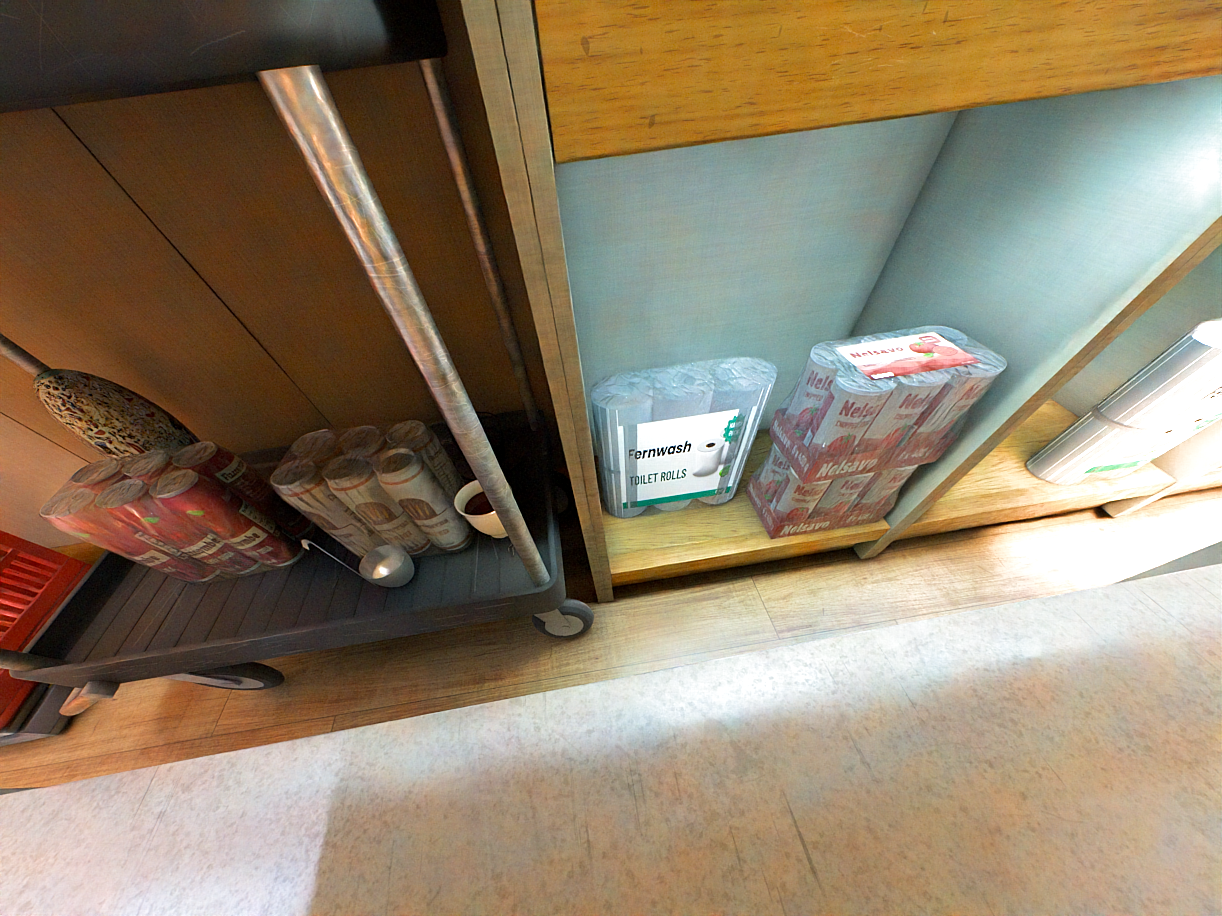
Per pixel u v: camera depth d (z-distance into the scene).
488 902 0.223
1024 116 0.321
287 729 0.538
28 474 0.557
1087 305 0.303
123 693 0.589
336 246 0.391
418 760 0.272
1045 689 0.269
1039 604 0.306
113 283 0.389
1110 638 0.286
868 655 0.292
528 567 0.341
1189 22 0.166
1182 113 0.244
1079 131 0.291
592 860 0.231
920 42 0.159
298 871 0.239
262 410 0.529
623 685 0.292
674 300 0.479
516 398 0.573
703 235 0.424
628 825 0.240
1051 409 0.667
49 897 0.241
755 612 0.590
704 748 0.263
